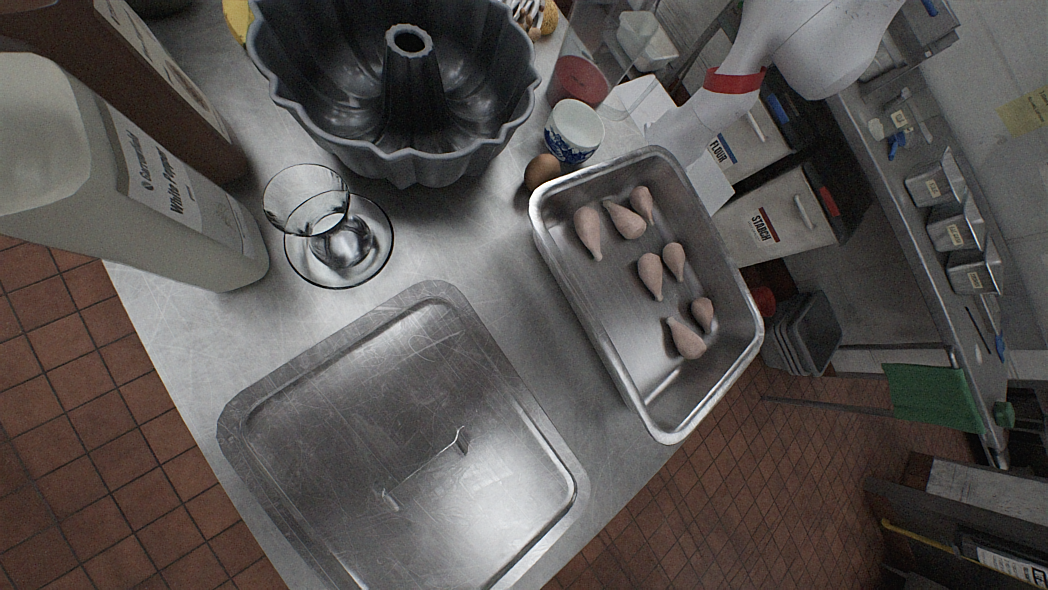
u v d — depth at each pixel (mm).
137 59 142
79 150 103
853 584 1751
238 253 200
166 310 213
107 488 735
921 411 951
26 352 720
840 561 1737
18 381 704
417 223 295
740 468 1546
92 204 108
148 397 805
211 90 249
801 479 1716
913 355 1390
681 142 607
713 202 730
